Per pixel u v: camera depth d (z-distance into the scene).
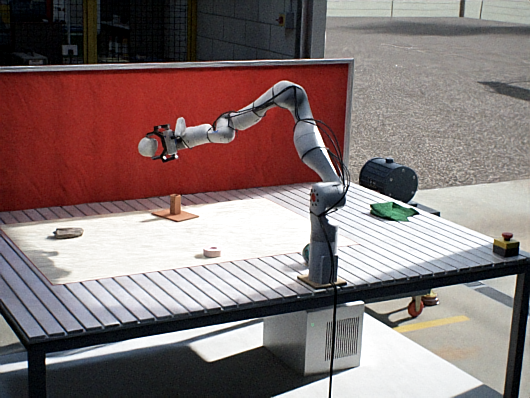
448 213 7.264
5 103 3.725
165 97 4.052
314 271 3.086
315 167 3.115
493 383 4.353
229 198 4.157
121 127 3.984
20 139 3.785
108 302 2.881
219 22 7.682
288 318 3.878
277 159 4.384
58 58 7.720
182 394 3.626
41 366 2.655
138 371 3.811
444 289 5.577
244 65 4.158
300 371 3.831
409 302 5.345
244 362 3.930
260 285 3.077
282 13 6.607
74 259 3.266
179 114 4.098
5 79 3.702
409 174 4.986
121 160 4.020
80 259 3.268
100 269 3.173
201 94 4.128
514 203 7.640
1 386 3.638
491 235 6.718
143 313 2.804
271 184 4.401
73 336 2.669
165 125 3.529
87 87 3.875
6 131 3.753
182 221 3.773
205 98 4.144
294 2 6.586
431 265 3.341
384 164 5.039
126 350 4.006
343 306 3.817
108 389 3.645
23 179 3.830
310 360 3.802
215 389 3.677
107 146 3.975
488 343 4.809
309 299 3.048
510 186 8.218
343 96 4.486
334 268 3.087
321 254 3.062
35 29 7.576
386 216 3.936
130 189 4.067
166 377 3.766
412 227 3.808
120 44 9.092
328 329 3.807
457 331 4.950
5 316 2.870
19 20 11.698
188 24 8.060
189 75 4.074
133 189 4.073
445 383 3.802
